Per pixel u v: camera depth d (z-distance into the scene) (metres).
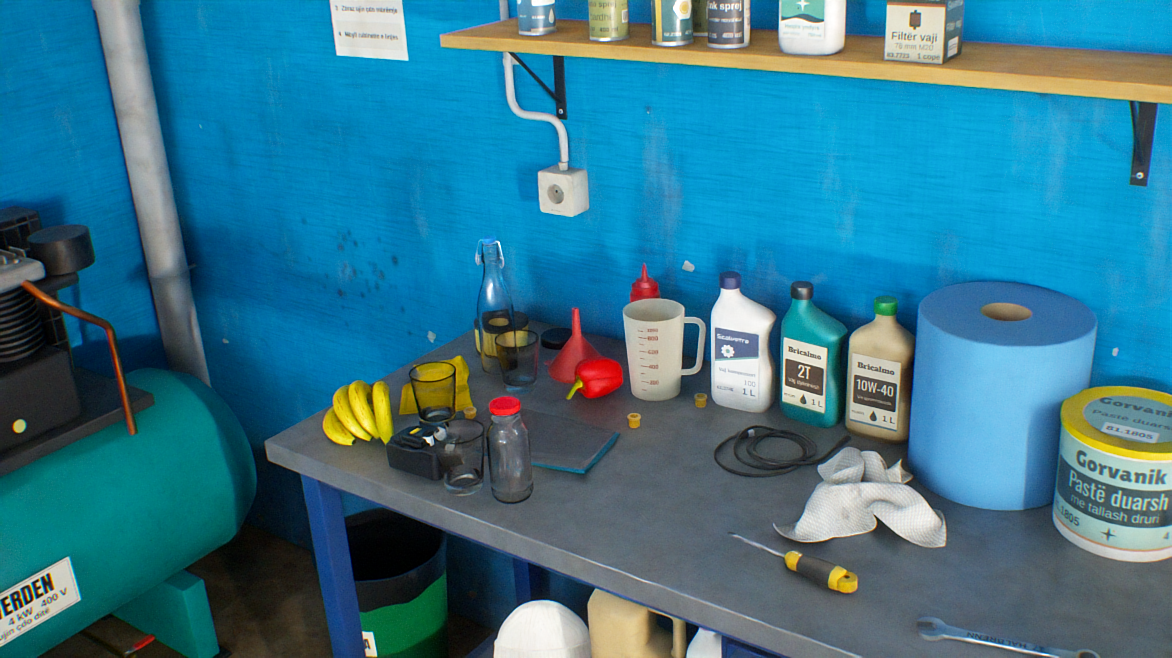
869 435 1.833
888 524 1.574
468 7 2.183
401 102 2.373
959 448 1.618
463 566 2.804
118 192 2.880
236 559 3.161
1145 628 1.368
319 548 2.024
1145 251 1.623
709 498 1.698
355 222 2.588
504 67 2.157
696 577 1.517
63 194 2.756
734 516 1.650
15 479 2.335
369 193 2.527
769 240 1.980
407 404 2.034
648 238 2.129
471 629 2.831
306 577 3.068
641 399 2.011
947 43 1.508
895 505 1.592
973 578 1.482
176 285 2.926
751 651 1.508
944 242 1.796
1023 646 1.341
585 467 1.789
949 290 1.723
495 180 2.298
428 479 1.789
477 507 1.706
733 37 1.687
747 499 1.690
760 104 1.898
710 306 2.102
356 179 2.536
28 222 2.518
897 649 1.361
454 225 2.410
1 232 2.572
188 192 2.925
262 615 2.919
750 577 1.511
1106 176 1.618
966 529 1.588
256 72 2.606
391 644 2.506
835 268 1.925
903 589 1.469
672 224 2.087
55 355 2.375
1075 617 1.396
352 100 2.456
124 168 2.882
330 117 2.515
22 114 2.630
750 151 1.941
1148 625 1.373
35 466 2.375
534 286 2.338
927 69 1.493
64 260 2.400
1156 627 1.368
